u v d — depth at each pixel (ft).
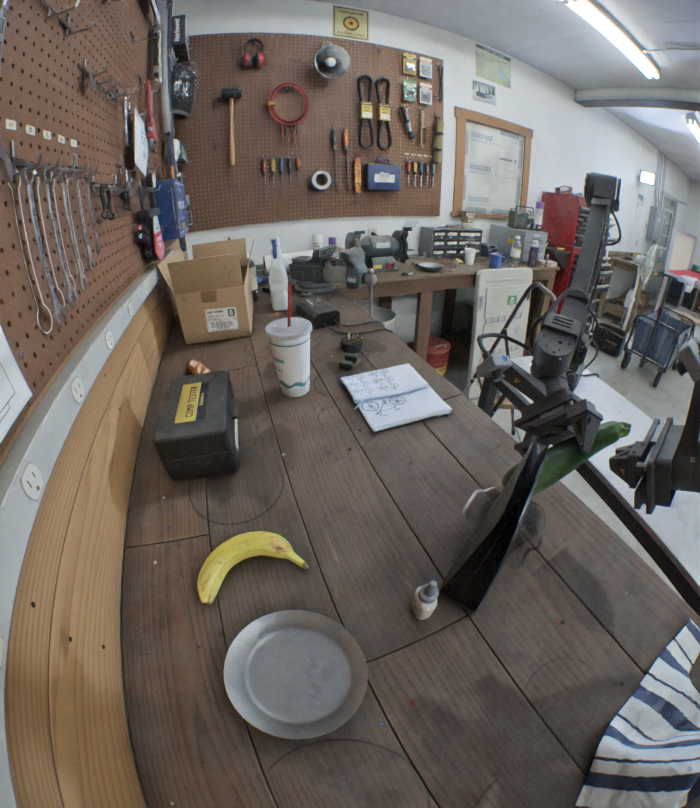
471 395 7.296
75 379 1.030
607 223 1.581
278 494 1.571
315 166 5.822
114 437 1.466
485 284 6.307
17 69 0.471
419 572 1.185
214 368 2.705
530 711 0.579
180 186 3.325
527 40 4.822
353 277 4.142
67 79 0.865
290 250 6.524
